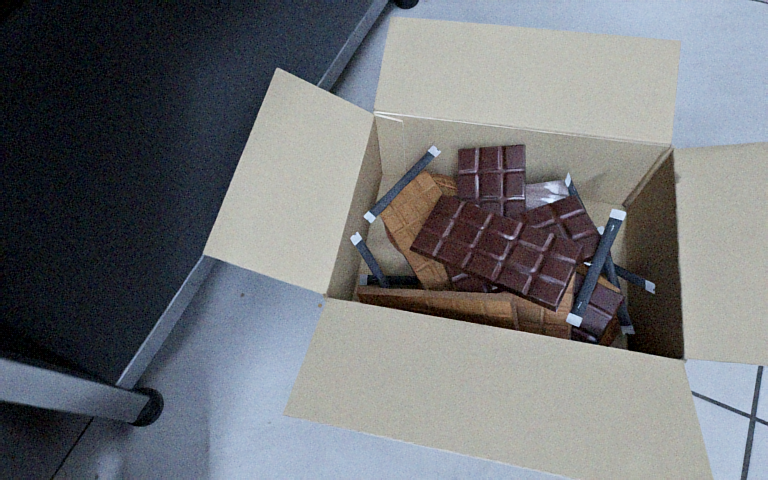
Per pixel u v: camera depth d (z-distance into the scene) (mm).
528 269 430
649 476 307
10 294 470
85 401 393
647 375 359
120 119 558
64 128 558
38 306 462
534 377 357
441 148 532
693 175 434
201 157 526
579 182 536
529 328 442
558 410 339
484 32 495
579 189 548
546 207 464
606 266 476
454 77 492
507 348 375
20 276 478
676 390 350
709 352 367
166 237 485
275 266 404
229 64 584
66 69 601
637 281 454
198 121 548
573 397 346
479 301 411
